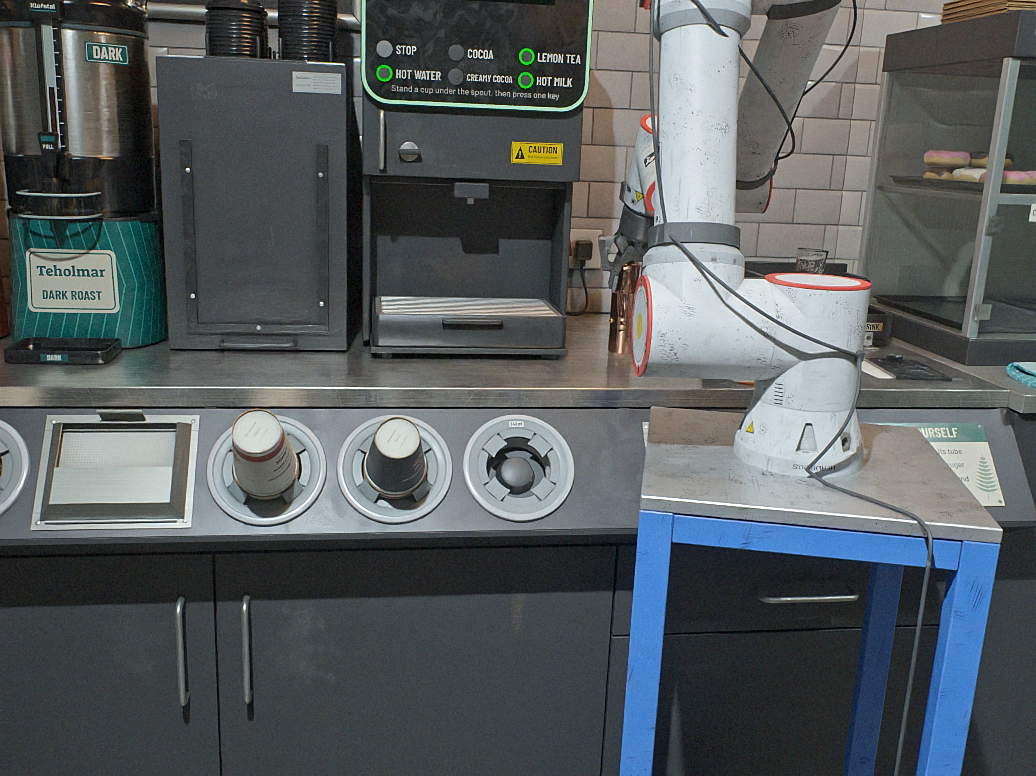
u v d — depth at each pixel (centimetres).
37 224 157.1
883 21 210.8
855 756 142.4
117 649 148.8
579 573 156.6
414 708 158.4
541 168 164.6
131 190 160.1
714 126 109.6
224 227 160.4
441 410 148.6
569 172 165.4
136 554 145.9
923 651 169.5
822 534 101.1
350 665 154.9
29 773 151.8
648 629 106.5
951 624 101.0
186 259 160.0
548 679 160.5
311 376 151.5
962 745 103.9
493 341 165.9
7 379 142.5
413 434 132.8
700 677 164.5
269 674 153.3
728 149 110.5
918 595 166.6
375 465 134.9
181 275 161.3
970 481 155.6
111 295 161.2
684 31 110.2
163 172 157.0
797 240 220.1
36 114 151.3
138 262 163.0
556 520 143.8
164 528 135.7
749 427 115.5
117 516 134.7
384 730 158.6
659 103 113.3
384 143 160.0
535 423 149.1
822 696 168.9
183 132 155.9
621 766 111.0
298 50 163.4
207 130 156.4
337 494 141.0
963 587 99.9
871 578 138.0
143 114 160.6
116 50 153.6
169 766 154.8
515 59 158.0
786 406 111.8
